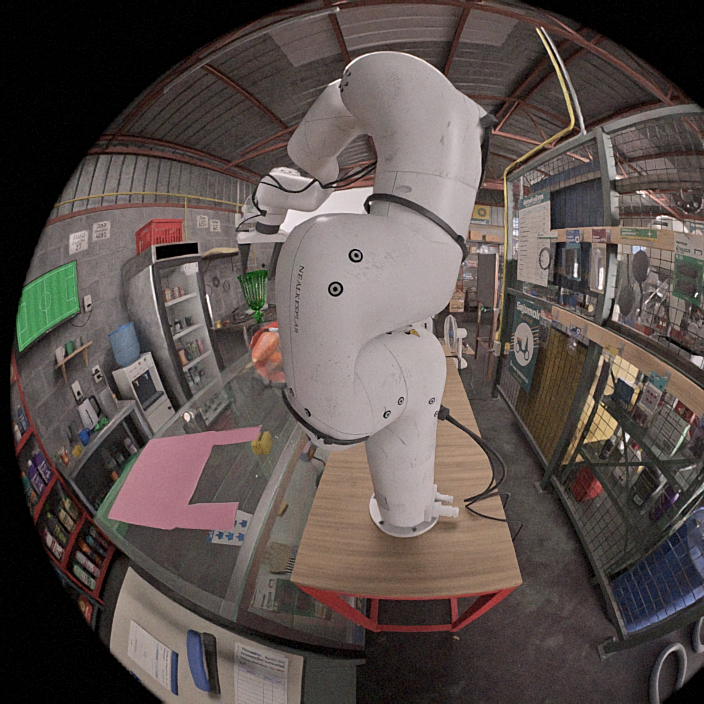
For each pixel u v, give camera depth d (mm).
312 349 139
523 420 1708
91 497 501
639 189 402
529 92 1181
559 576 837
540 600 751
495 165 3962
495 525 359
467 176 130
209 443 415
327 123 164
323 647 590
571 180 771
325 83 974
